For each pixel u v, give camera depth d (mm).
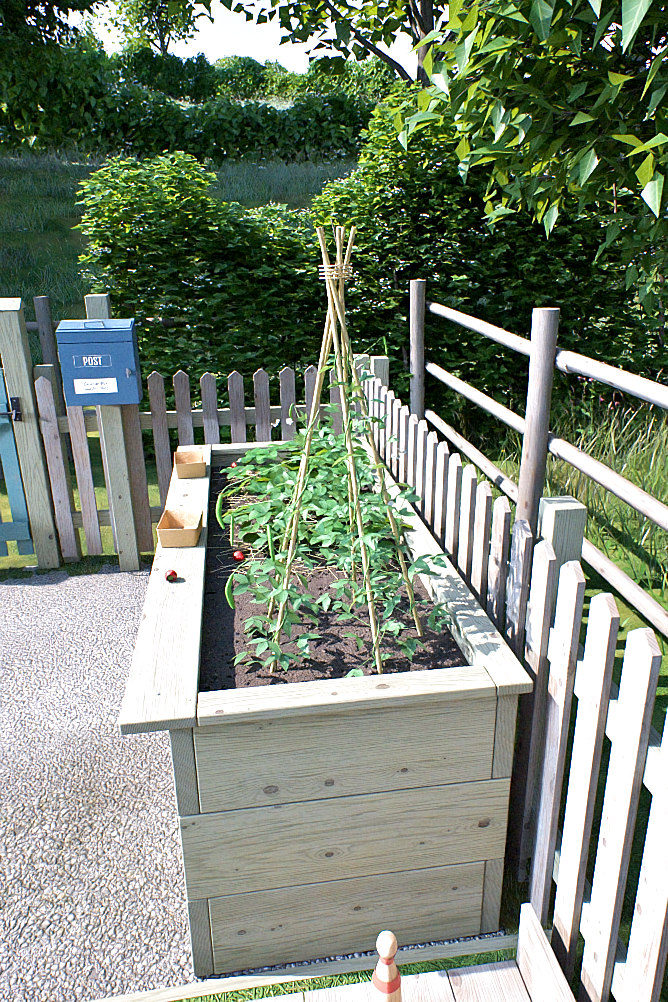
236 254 4950
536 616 1523
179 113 17399
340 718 1406
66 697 2541
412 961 1611
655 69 2532
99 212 4711
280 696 1384
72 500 3504
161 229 4906
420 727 1441
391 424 2835
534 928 1470
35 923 1721
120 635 2924
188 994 1551
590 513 4053
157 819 2009
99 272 4528
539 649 1520
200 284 4667
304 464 1510
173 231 4837
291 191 10820
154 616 1677
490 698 1442
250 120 17373
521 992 1512
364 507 1608
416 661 1629
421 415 4946
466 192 4810
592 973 1380
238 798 1436
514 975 1545
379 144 5210
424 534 2108
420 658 1639
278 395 5034
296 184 10696
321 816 1482
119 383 3021
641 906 1184
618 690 1299
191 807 1427
